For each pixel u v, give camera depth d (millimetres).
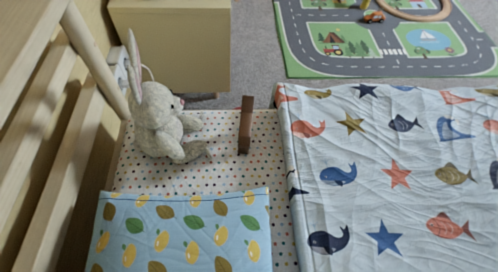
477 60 1298
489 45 1363
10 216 404
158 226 390
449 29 1427
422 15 1489
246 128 493
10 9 349
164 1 719
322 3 1517
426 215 464
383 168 504
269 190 513
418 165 510
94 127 541
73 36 447
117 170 532
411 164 511
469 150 532
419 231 446
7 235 399
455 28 1433
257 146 565
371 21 1417
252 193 450
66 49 453
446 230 449
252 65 1227
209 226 394
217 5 718
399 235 442
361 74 1216
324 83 1184
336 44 1325
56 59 438
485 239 439
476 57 1310
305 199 465
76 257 574
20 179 347
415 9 1519
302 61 1247
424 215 463
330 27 1398
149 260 358
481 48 1349
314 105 589
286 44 1308
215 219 403
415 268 414
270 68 1221
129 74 328
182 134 525
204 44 814
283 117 552
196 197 443
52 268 406
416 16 1464
